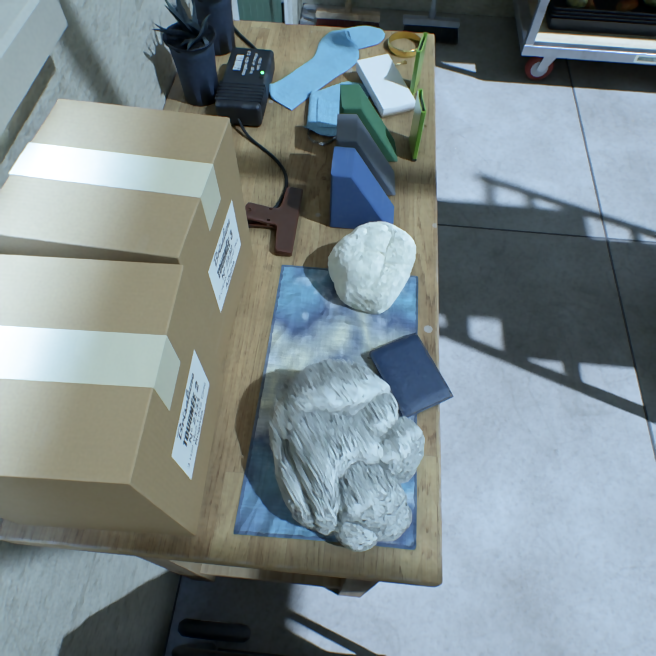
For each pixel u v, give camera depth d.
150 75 0.897
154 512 0.472
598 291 1.839
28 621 0.671
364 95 0.831
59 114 0.580
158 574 1.182
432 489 0.617
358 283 0.693
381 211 0.790
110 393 0.414
